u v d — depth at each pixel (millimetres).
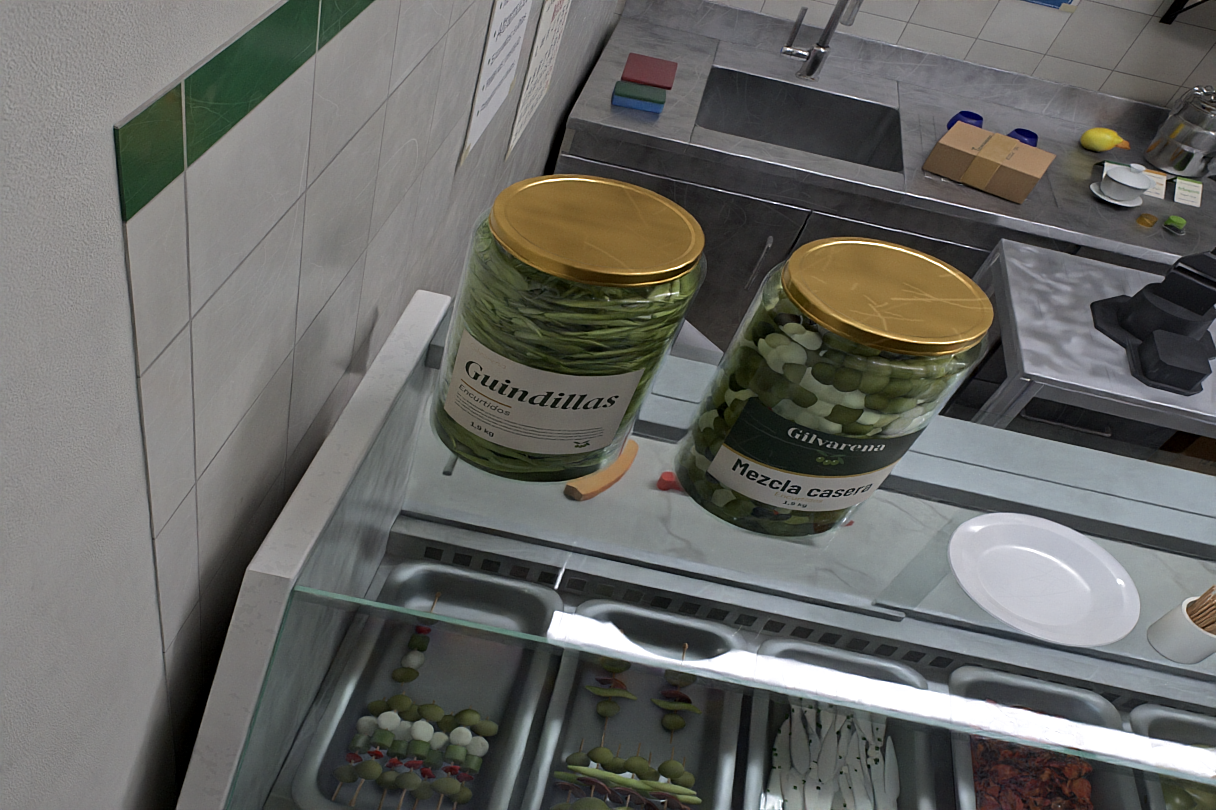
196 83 429
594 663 1124
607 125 2032
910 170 2133
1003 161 2075
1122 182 2143
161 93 403
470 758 993
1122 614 789
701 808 1002
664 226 695
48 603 478
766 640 1150
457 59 921
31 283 364
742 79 2377
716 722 1070
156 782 803
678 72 2290
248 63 474
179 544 635
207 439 615
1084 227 2085
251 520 791
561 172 2144
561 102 2011
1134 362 1789
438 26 807
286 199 598
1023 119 2463
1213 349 1873
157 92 403
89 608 531
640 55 2300
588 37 2074
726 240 2212
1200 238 2148
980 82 2472
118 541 537
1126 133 2515
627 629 1153
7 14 299
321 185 655
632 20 2472
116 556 542
